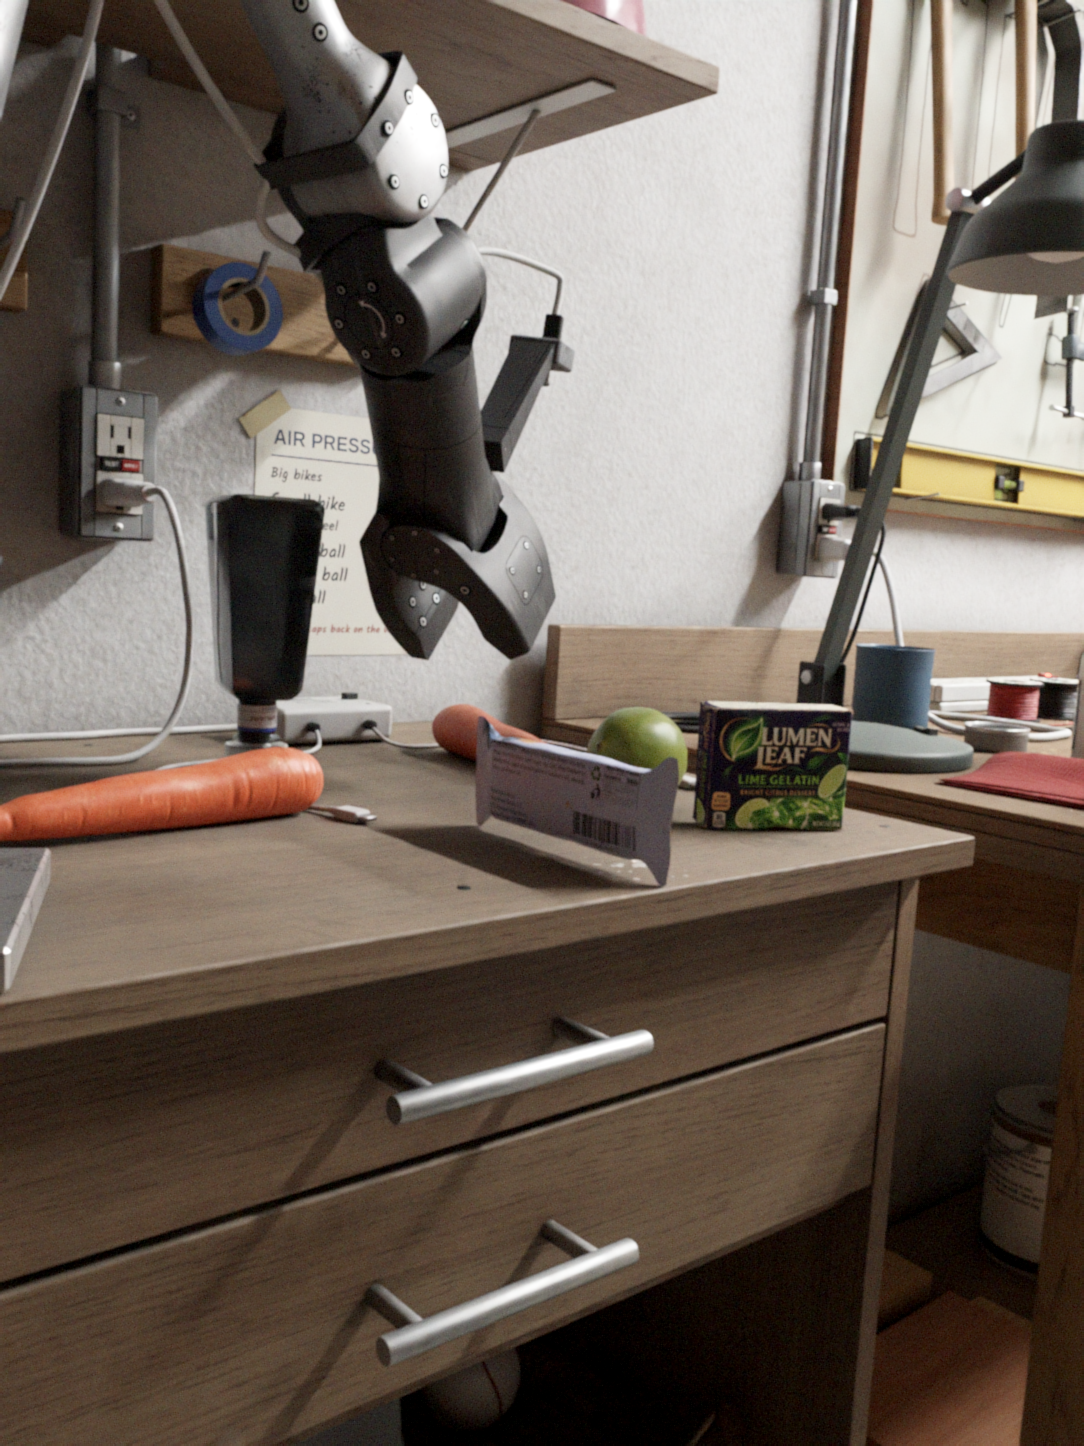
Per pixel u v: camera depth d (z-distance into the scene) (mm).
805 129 1402
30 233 914
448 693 1198
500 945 556
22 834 617
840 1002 772
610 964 644
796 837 754
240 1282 531
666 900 619
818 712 763
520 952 565
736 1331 916
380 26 834
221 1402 533
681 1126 694
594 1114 651
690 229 1314
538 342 854
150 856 624
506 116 982
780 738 759
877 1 1422
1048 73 1646
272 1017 524
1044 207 884
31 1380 479
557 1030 621
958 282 994
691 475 1362
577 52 858
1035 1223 1615
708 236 1332
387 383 717
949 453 1584
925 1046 1799
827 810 773
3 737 927
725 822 760
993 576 1752
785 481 1453
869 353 1493
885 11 1432
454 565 784
